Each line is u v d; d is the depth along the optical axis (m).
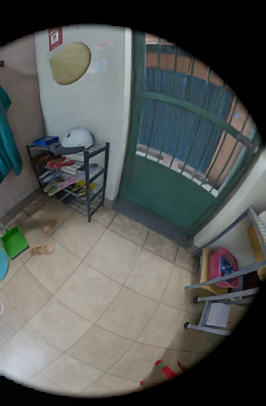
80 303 0.618
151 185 0.917
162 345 0.243
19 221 1.110
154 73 0.733
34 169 1.068
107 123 0.588
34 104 0.625
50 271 0.783
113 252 0.890
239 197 0.226
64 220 1.116
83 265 0.825
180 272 0.678
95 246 0.932
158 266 0.764
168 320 0.406
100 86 0.376
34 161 0.936
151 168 0.807
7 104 0.394
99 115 0.567
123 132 0.600
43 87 0.491
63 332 0.437
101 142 0.732
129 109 0.499
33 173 1.141
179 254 0.797
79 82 0.391
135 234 0.990
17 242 0.936
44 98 0.600
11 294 0.592
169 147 2.103
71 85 0.428
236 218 0.274
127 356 0.247
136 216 1.126
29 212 1.194
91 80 0.354
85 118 0.636
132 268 0.785
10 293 0.596
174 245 0.869
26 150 0.907
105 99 0.447
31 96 0.531
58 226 1.070
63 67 0.247
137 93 0.394
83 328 0.472
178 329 0.304
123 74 0.247
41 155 1.025
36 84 0.454
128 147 0.789
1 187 0.856
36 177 1.153
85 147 0.636
